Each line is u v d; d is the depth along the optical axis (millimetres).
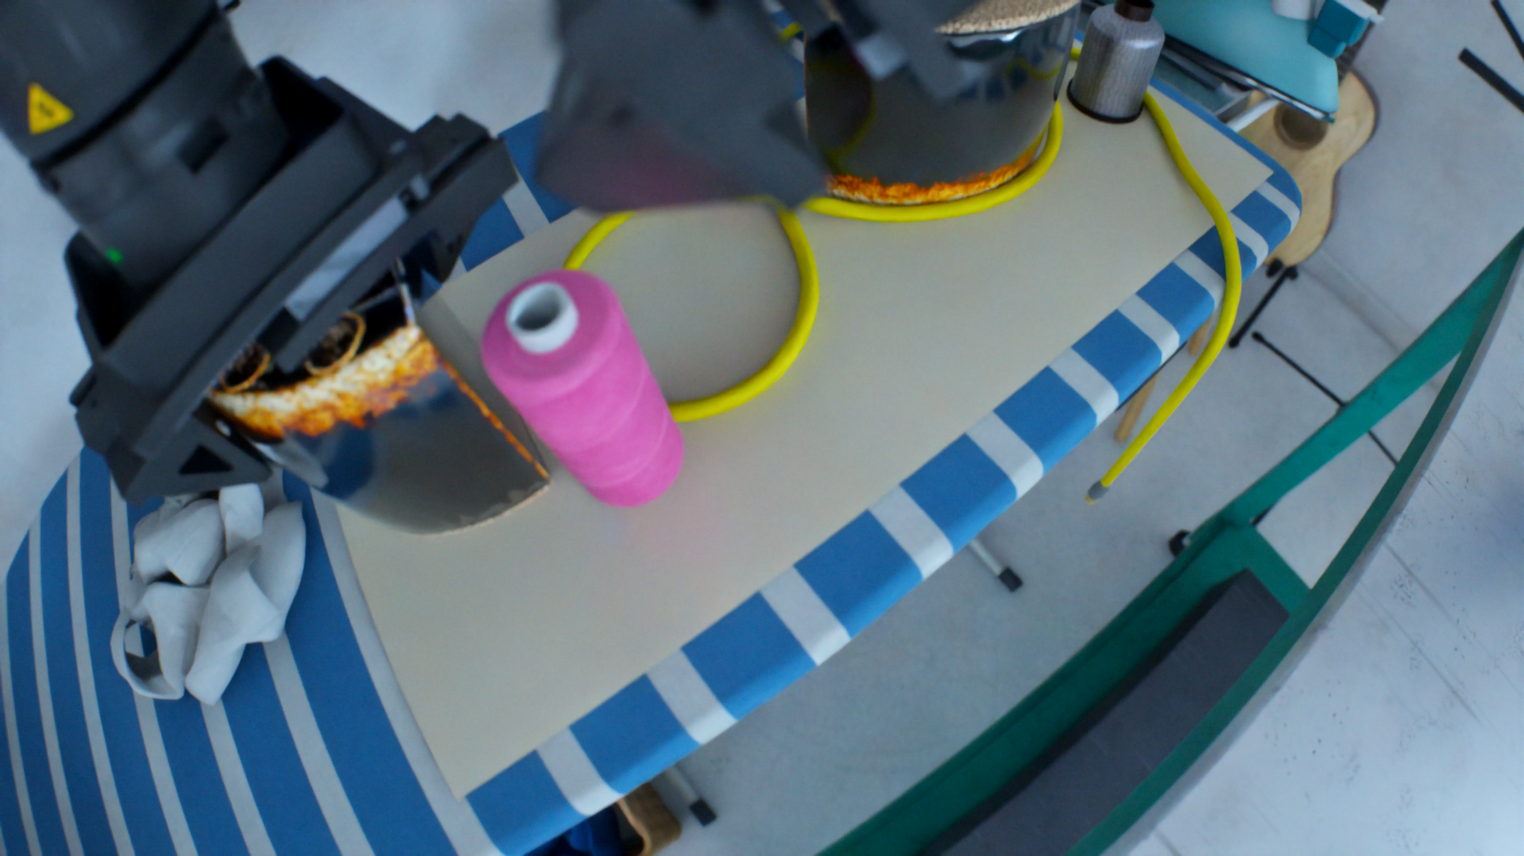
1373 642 213
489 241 302
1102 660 821
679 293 289
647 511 233
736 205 321
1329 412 1328
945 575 1093
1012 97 281
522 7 367
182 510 178
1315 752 190
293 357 122
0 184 140
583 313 167
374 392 148
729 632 213
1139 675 752
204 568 172
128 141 66
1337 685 204
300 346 123
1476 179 1089
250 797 143
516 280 287
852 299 294
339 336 150
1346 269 1483
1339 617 219
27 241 170
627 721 192
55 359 213
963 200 322
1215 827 176
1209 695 705
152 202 77
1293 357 1405
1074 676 808
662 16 61
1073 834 612
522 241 301
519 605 207
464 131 162
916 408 266
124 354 78
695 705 198
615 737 188
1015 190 331
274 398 132
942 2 112
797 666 211
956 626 1045
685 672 204
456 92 373
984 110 280
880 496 244
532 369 156
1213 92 436
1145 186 353
